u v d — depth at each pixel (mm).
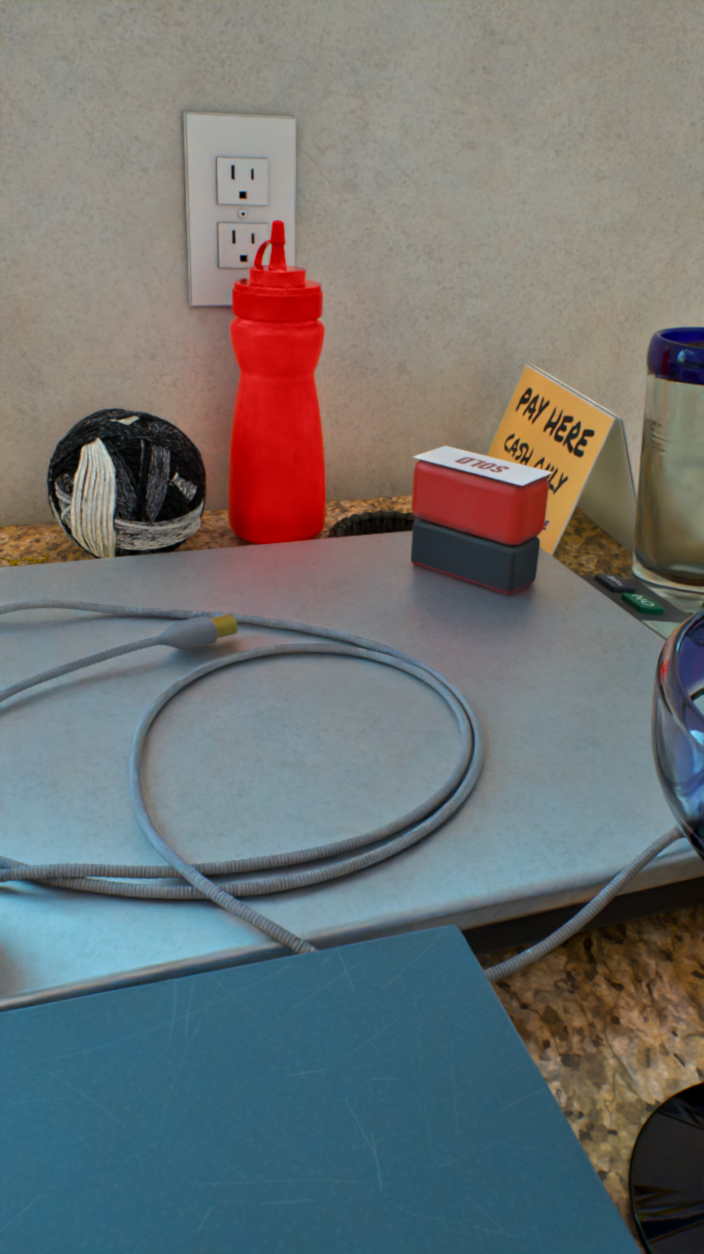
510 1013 328
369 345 744
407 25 663
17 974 281
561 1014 328
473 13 674
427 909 312
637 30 715
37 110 614
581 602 523
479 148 712
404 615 501
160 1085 219
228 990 243
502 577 522
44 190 633
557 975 343
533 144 723
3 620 478
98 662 436
